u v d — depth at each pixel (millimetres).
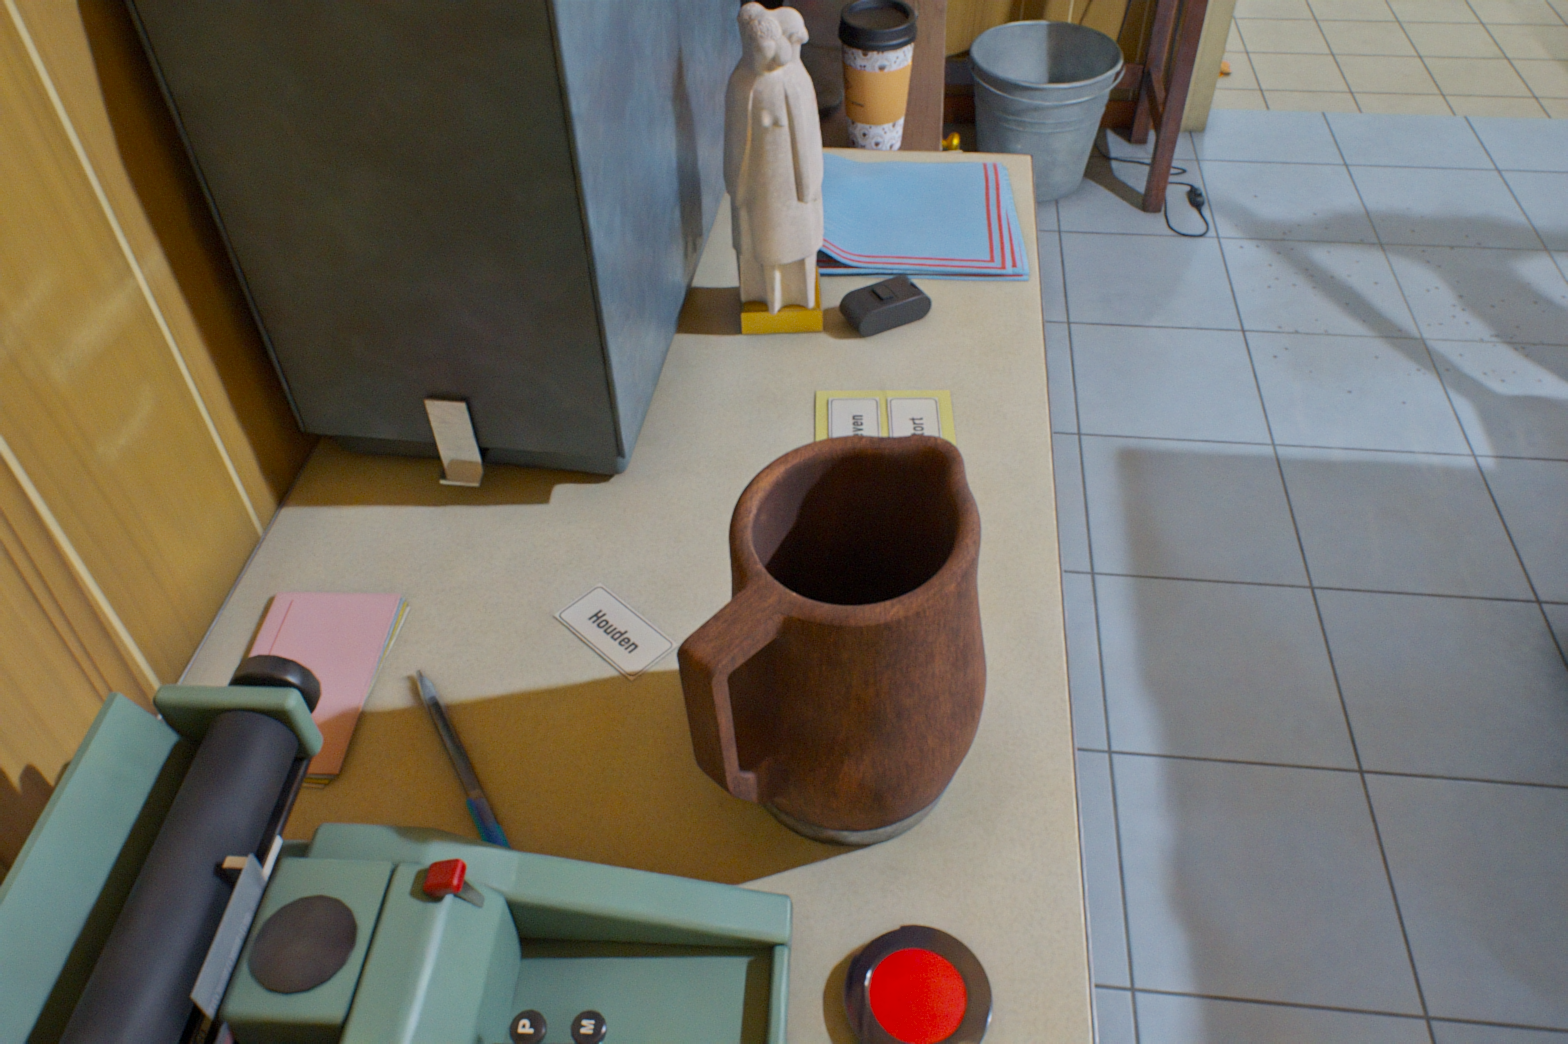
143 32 584
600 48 615
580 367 694
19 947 449
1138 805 1443
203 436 687
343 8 560
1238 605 1661
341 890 482
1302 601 1664
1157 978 1293
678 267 836
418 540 749
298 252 664
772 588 485
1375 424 1923
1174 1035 1250
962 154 1079
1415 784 1455
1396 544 1736
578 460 771
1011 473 781
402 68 577
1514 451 1871
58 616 576
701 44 847
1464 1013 1259
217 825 486
